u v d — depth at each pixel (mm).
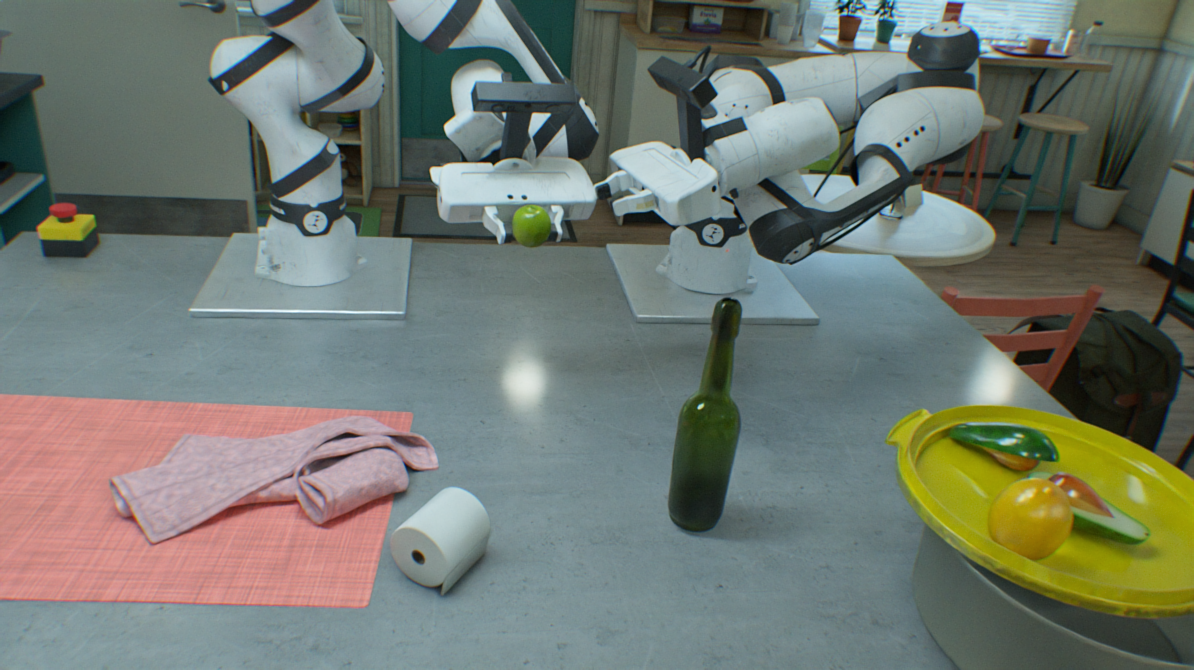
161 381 1229
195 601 880
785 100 1442
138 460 1069
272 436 1103
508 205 1103
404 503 1041
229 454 1058
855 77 1446
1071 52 4668
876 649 902
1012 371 1474
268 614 875
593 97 4663
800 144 1121
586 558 984
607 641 881
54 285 1456
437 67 4599
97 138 3539
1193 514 918
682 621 913
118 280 1492
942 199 2809
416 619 885
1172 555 868
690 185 1051
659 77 1089
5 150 2590
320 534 980
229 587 900
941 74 1297
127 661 812
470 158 1161
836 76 1450
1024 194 4908
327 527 991
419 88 4624
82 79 3433
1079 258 4649
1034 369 2155
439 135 4751
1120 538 856
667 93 4211
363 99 1407
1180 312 2997
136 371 1246
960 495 926
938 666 889
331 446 1048
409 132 4721
